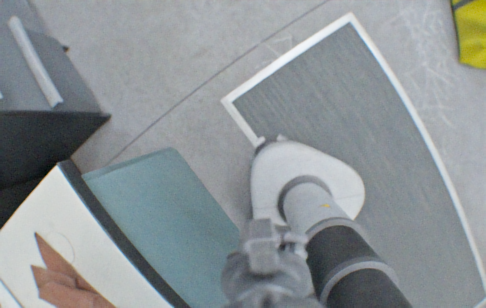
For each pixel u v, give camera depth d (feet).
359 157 3.564
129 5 3.272
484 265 3.872
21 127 1.948
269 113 3.486
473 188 3.645
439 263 3.826
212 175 3.620
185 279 1.611
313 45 3.355
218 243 2.477
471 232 3.762
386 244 3.762
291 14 3.302
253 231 0.443
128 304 1.177
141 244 1.461
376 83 3.419
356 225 1.625
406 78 3.410
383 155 3.558
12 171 2.433
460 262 3.833
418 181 3.613
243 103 3.472
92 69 3.405
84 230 1.118
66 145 3.119
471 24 2.839
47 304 1.198
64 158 3.442
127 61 3.394
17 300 1.199
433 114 3.480
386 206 3.671
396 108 3.465
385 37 3.329
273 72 3.408
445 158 3.574
